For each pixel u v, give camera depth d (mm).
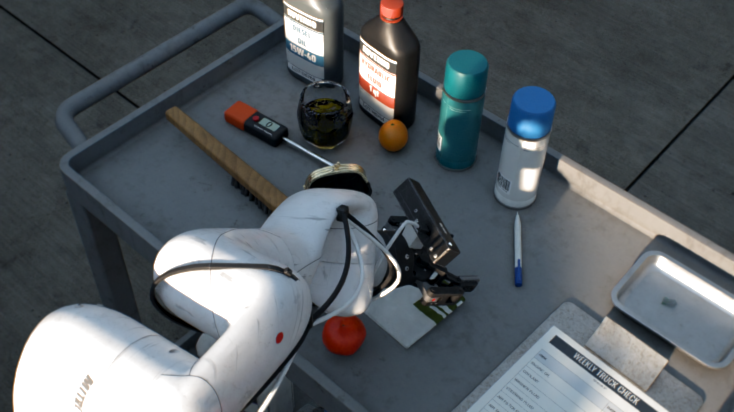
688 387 1204
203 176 1435
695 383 1212
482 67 1330
